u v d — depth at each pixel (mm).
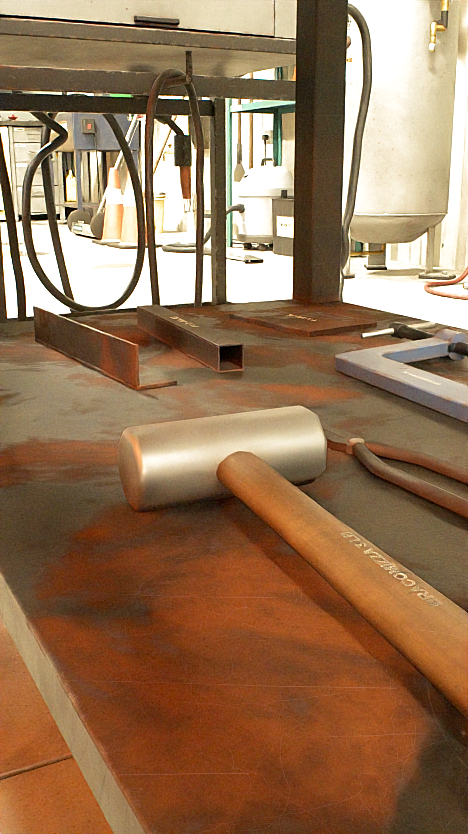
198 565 379
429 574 369
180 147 1645
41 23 1114
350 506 445
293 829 225
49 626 328
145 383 694
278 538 406
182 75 1151
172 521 427
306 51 1065
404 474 467
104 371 737
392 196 3199
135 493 429
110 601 347
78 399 657
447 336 778
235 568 376
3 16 1226
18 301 1347
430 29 2999
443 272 3383
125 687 288
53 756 616
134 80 1166
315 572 372
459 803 234
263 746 258
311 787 241
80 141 6380
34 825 549
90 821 553
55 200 7723
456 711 275
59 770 601
